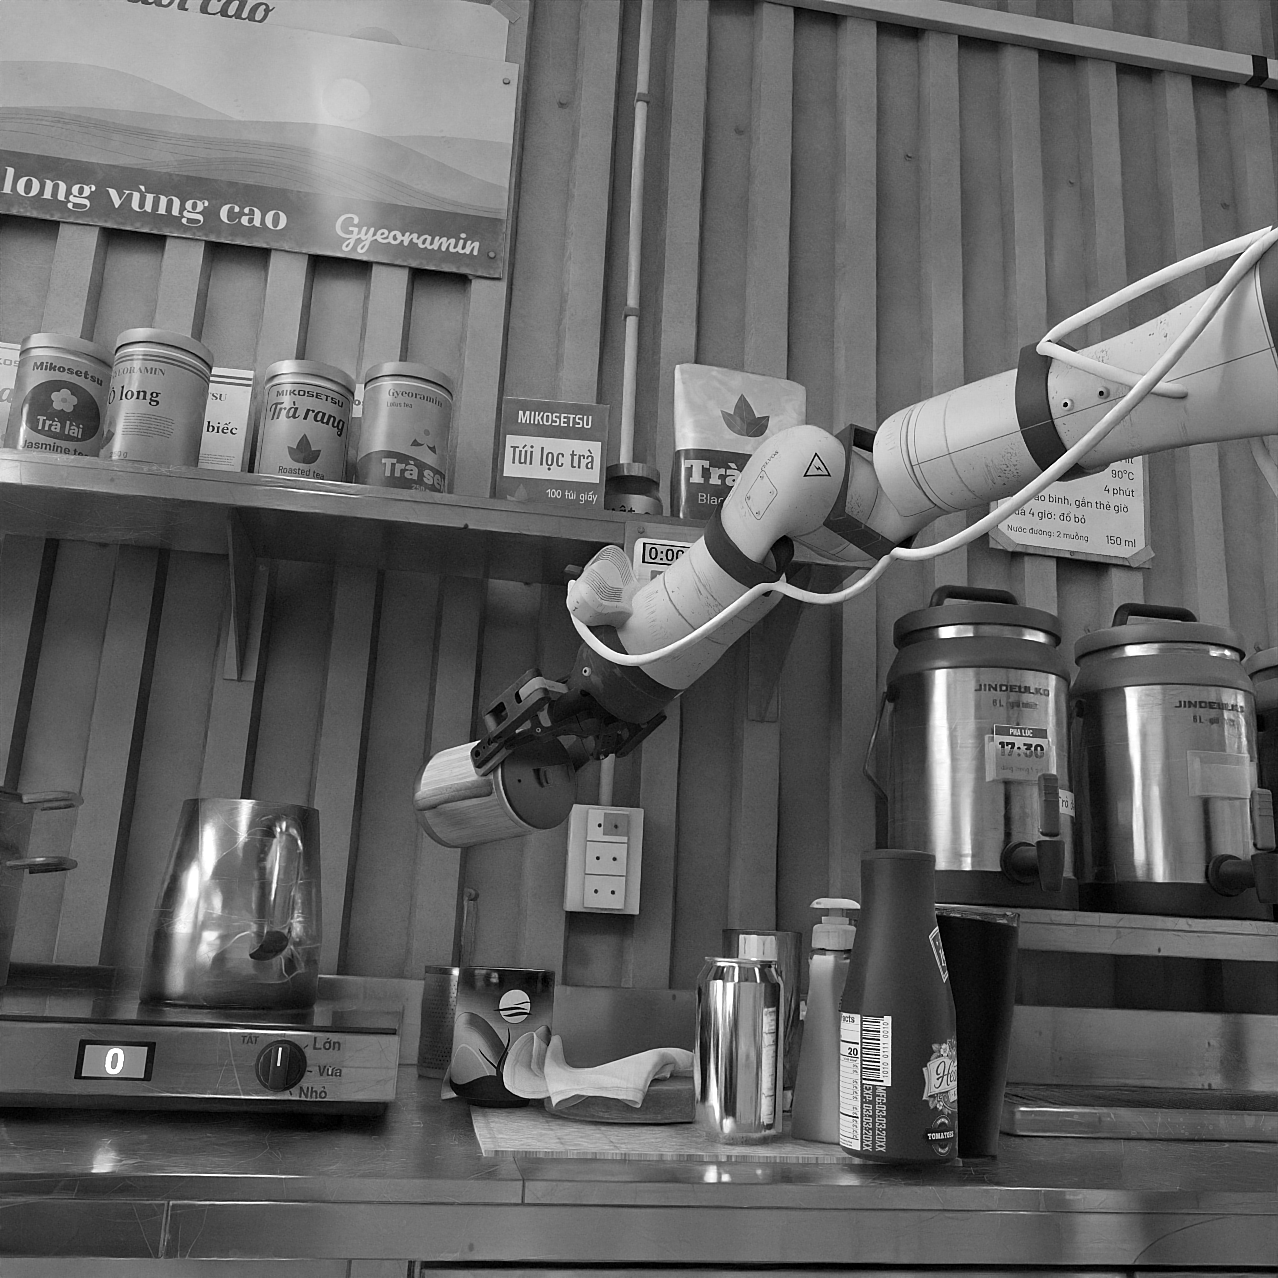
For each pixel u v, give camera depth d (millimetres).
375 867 1432
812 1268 767
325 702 1444
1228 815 1309
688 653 853
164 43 1595
